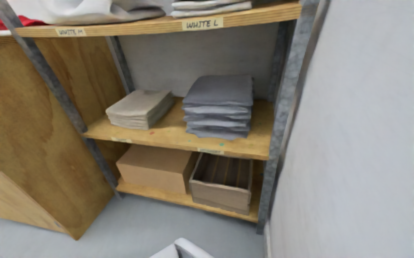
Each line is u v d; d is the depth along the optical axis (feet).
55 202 2.686
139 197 3.666
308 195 1.147
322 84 1.092
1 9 1.849
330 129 0.921
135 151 3.433
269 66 2.779
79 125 2.607
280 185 2.040
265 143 2.094
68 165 2.793
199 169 3.101
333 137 0.882
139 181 3.353
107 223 3.296
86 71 2.933
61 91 2.346
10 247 3.207
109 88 3.395
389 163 0.550
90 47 2.976
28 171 2.342
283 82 1.454
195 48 2.938
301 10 1.185
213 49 2.866
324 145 0.971
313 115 1.179
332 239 0.835
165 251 1.764
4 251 3.171
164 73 3.364
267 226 2.695
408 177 0.493
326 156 0.937
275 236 2.155
